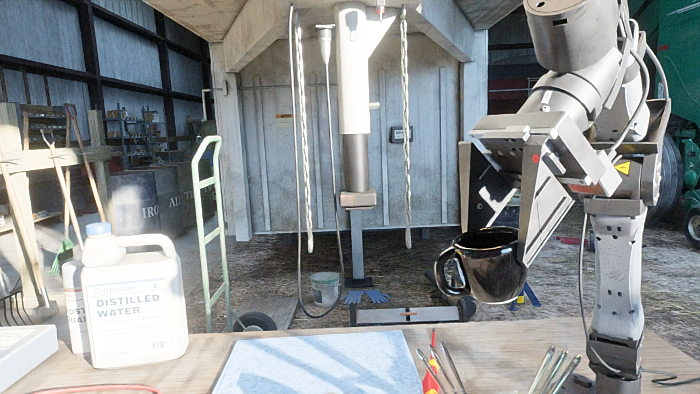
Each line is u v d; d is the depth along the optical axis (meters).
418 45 3.441
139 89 11.284
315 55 3.451
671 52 4.691
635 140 0.579
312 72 3.470
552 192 0.384
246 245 5.055
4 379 0.860
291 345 0.985
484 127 0.429
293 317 3.010
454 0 2.577
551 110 0.394
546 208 0.383
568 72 0.407
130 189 4.745
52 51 8.040
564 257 4.099
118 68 10.311
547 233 0.387
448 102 3.504
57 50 8.179
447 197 3.616
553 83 0.403
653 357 0.884
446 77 3.476
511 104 11.751
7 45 6.990
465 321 2.682
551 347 0.593
